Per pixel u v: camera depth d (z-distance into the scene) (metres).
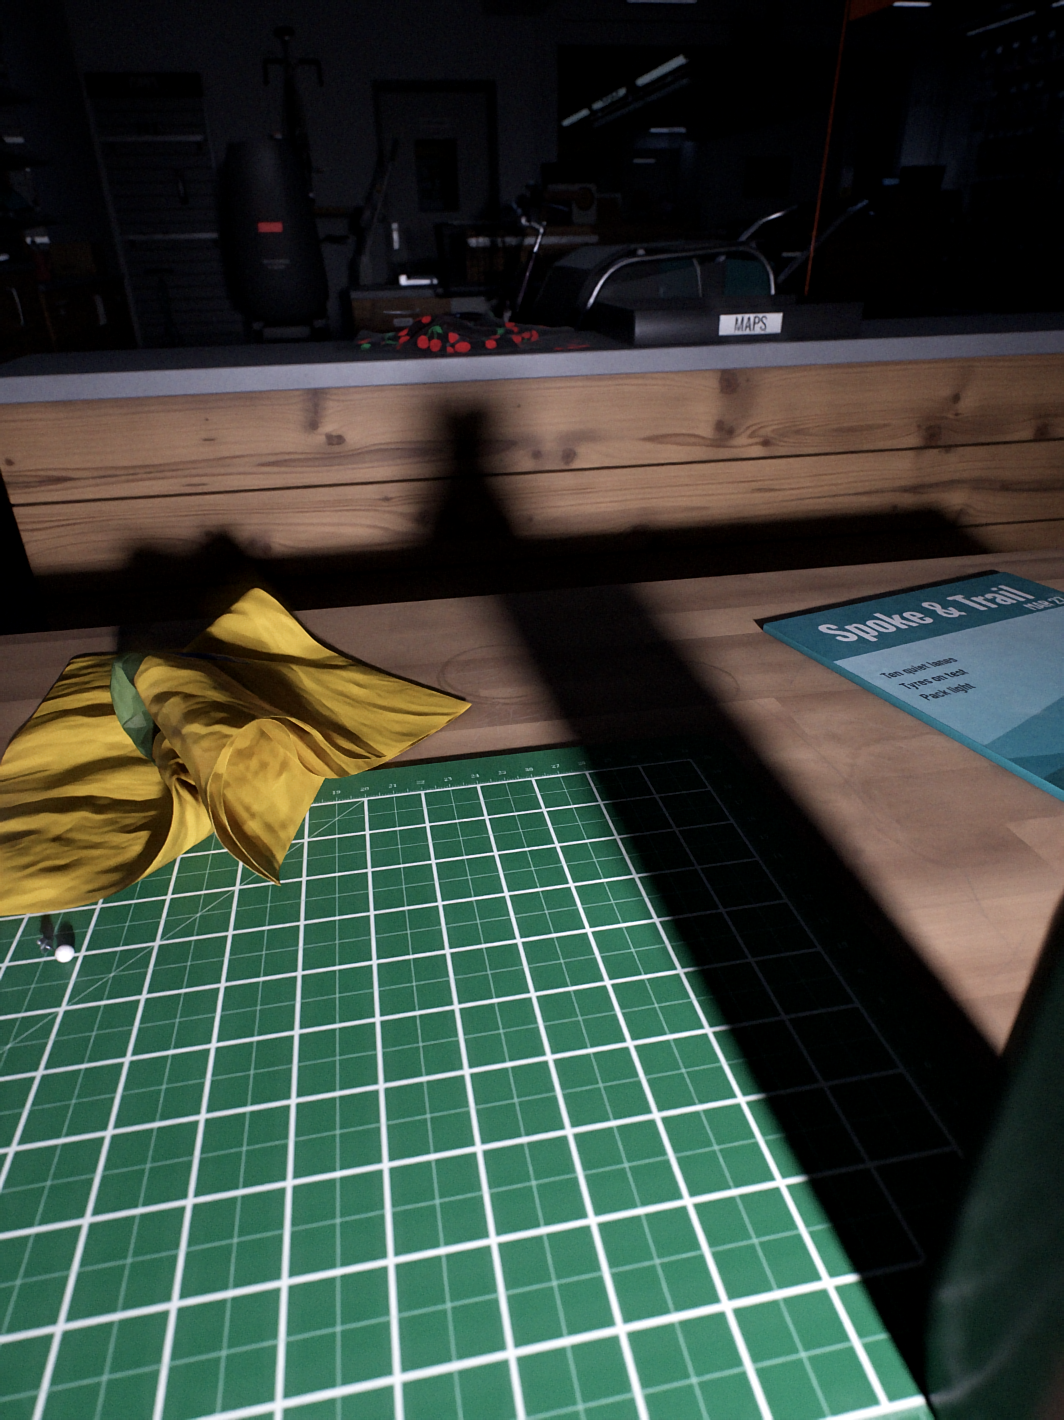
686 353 1.046
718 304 1.229
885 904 0.323
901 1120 0.241
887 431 1.149
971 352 1.105
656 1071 0.257
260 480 1.044
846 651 0.504
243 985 0.291
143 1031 0.275
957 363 1.121
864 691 0.471
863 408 1.128
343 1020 0.277
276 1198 0.226
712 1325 0.197
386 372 0.999
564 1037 0.269
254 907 0.325
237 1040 0.271
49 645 0.550
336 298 8.032
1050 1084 0.137
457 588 1.152
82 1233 0.219
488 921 0.315
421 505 1.091
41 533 1.031
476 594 1.161
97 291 5.346
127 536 1.049
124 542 1.052
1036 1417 0.152
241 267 2.933
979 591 0.582
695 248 2.151
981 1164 0.161
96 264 5.529
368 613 0.585
